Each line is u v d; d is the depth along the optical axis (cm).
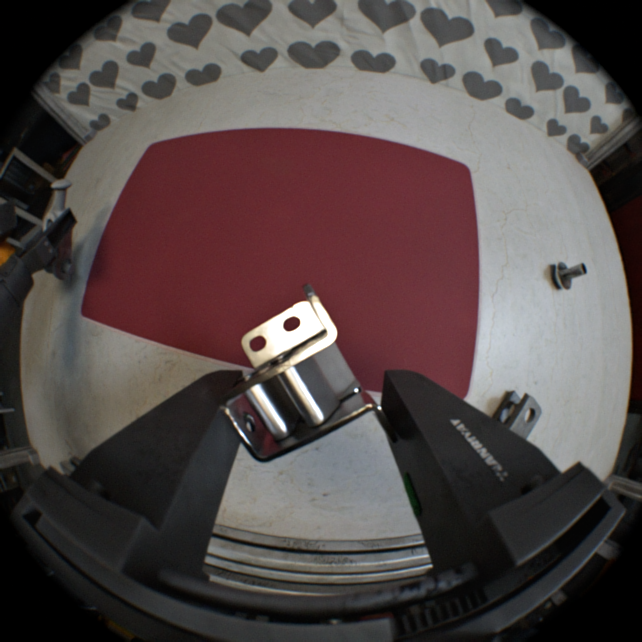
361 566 15.0
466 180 23.7
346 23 16.6
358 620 38.0
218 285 22.1
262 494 19.8
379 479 20.0
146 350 21.6
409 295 21.9
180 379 21.2
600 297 22.3
